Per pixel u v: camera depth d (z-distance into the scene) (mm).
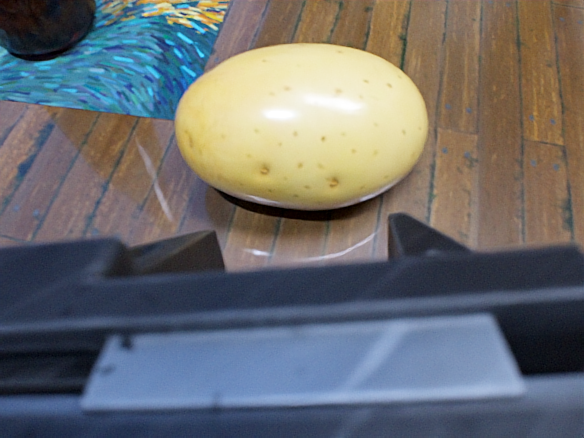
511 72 211
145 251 85
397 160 144
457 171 185
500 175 184
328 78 133
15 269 54
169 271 72
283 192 145
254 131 133
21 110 206
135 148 194
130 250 83
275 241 172
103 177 187
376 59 145
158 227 176
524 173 184
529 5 234
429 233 88
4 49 226
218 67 146
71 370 52
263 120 132
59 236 175
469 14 231
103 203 181
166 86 210
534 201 178
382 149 138
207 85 141
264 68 137
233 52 221
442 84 208
